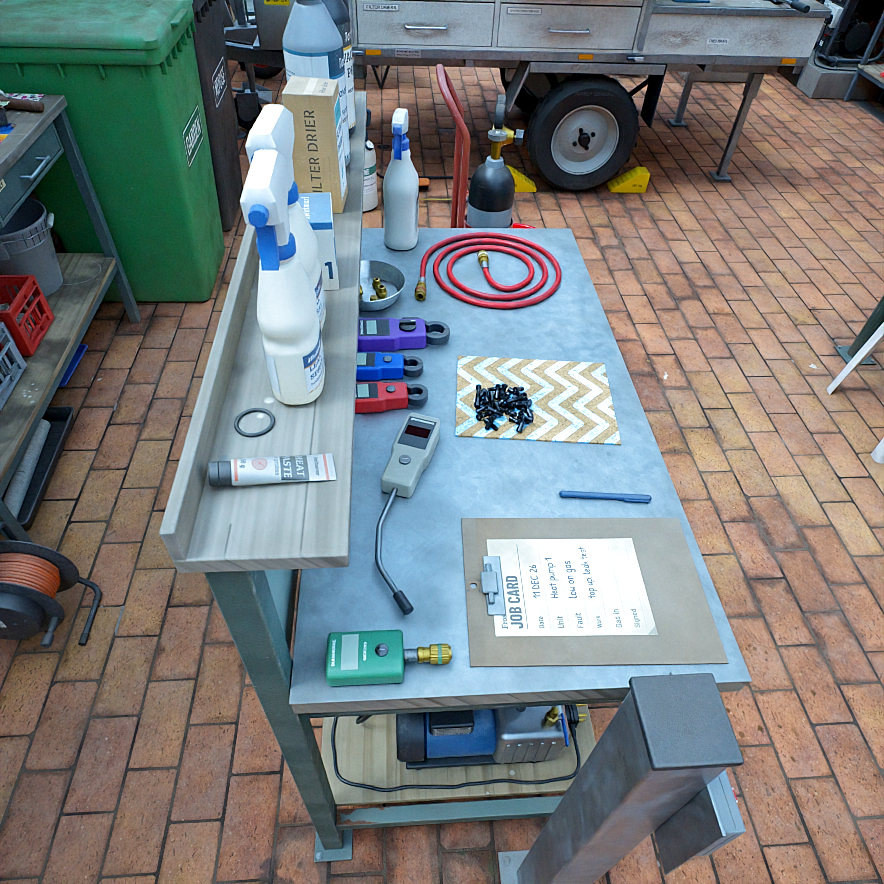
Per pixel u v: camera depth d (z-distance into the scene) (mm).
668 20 2947
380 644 770
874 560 1960
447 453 1032
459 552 905
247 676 1643
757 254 3183
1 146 1761
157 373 2418
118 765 1489
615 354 1222
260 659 698
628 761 675
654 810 730
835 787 1514
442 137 4018
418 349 1211
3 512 1688
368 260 1350
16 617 1521
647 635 825
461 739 1238
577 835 880
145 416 2264
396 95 4482
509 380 1155
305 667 783
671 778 638
